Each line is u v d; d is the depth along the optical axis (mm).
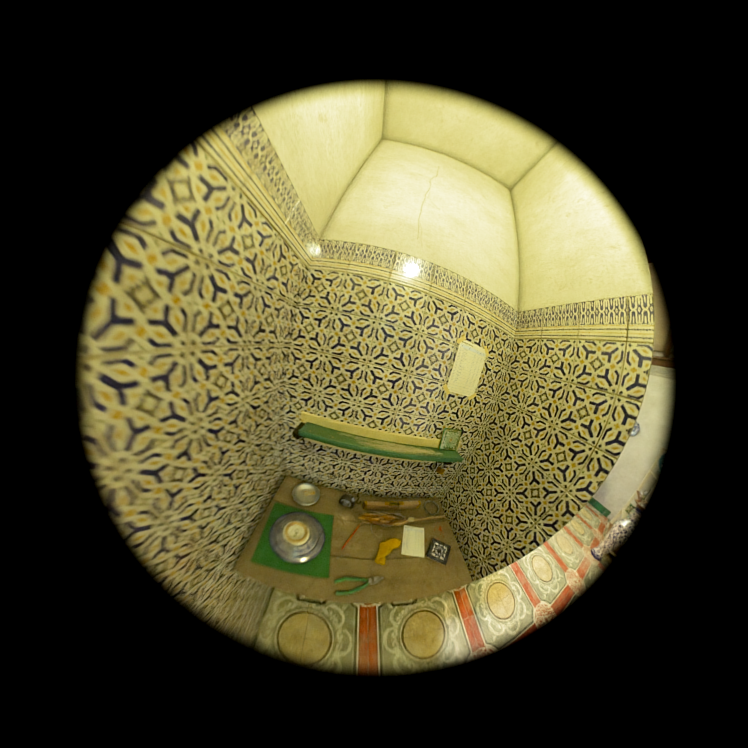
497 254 396
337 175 219
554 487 166
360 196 334
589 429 127
